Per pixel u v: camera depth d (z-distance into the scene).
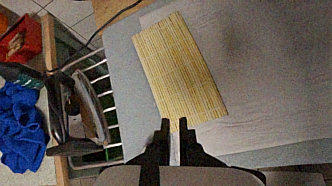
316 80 0.245
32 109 0.600
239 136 0.292
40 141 0.531
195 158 0.123
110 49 0.467
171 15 0.365
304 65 0.253
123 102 0.434
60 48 0.719
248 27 0.295
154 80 0.386
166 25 0.375
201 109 0.323
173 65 0.362
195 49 0.336
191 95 0.338
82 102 0.446
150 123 0.392
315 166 0.772
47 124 0.573
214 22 0.327
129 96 0.426
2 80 0.767
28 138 0.540
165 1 0.390
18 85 0.614
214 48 0.325
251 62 0.289
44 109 0.588
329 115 0.236
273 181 0.835
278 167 0.838
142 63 0.404
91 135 0.422
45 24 0.638
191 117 0.334
